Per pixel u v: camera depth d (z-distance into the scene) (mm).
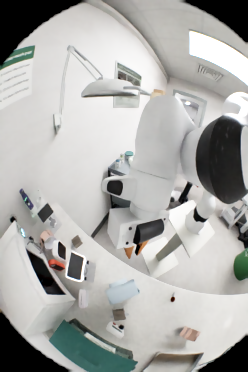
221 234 1384
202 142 87
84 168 798
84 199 923
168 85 2021
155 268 1077
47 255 337
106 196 1323
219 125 61
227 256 1042
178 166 159
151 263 1125
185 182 2434
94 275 342
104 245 1256
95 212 1183
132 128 1325
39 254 271
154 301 281
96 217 1239
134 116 1240
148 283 343
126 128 1184
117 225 147
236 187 60
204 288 785
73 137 580
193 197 2068
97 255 414
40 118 300
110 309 245
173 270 1056
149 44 606
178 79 1762
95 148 837
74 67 290
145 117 134
